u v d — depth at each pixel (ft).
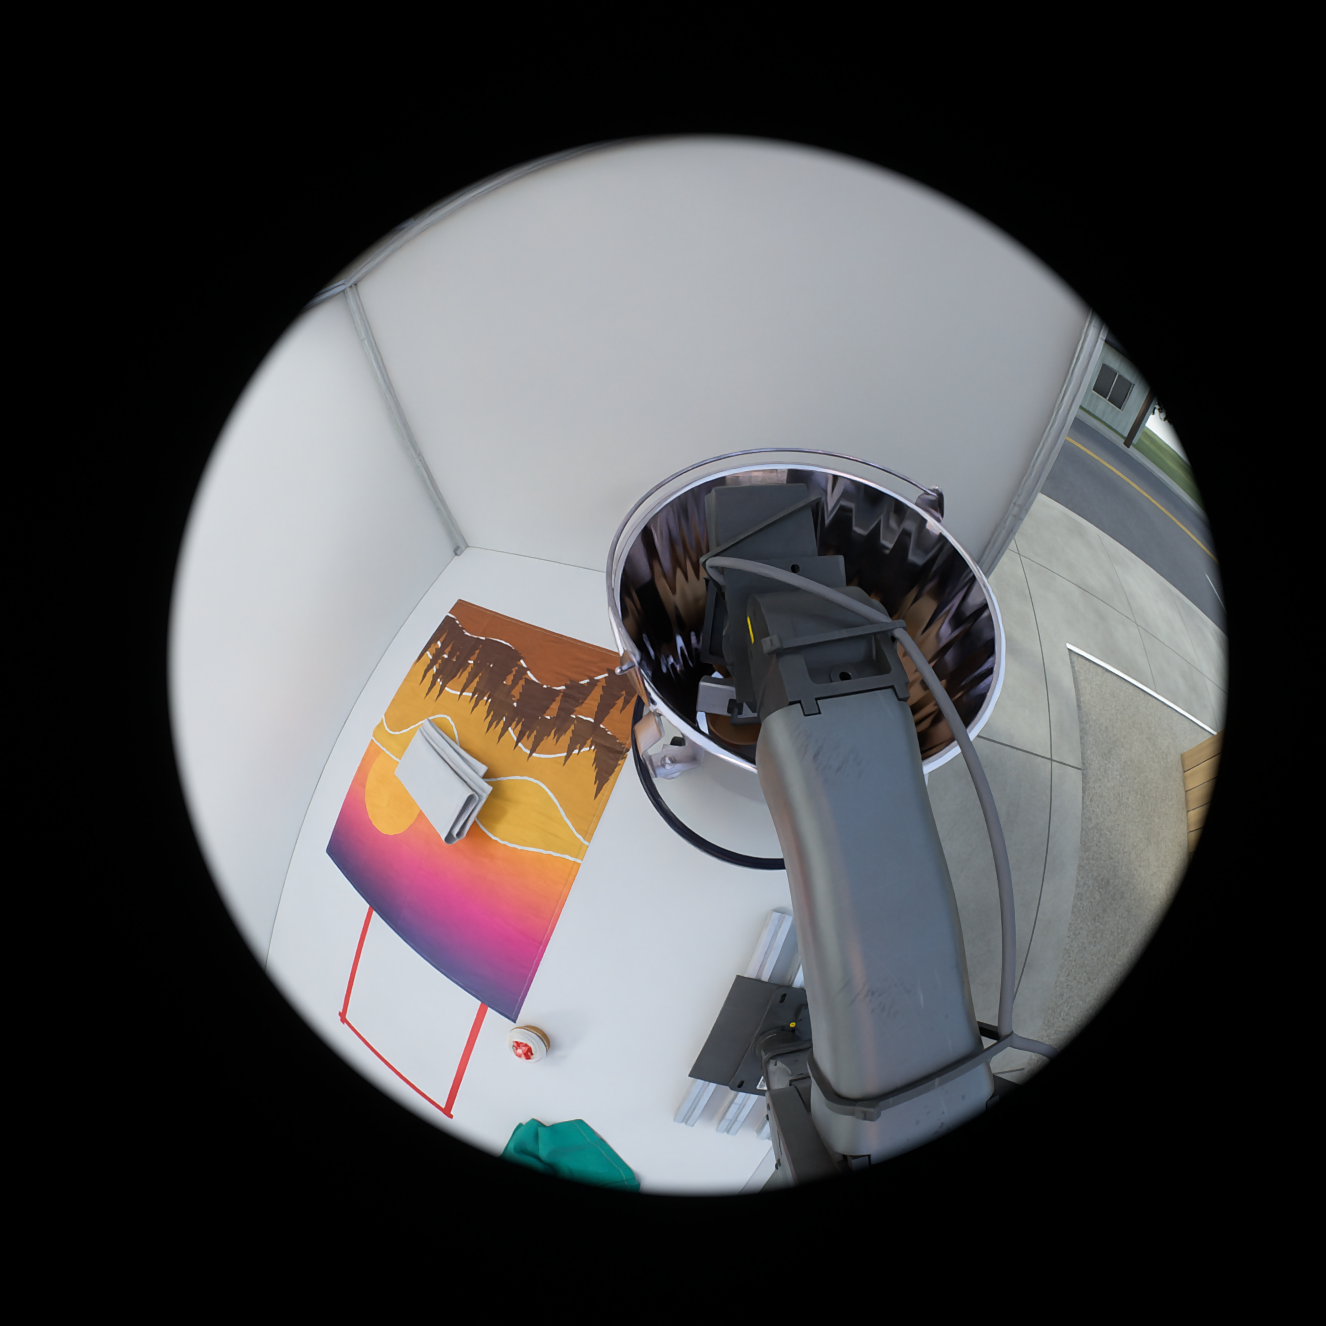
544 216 0.666
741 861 1.343
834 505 1.196
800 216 0.581
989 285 0.520
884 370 0.991
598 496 2.045
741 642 0.688
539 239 0.767
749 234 0.691
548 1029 1.198
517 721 2.083
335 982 1.071
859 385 1.086
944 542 0.975
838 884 0.327
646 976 1.391
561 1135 0.778
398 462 1.955
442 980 1.270
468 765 1.834
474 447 1.931
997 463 1.057
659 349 1.207
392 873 1.570
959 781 4.249
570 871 1.663
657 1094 1.011
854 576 1.356
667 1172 0.679
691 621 1.433
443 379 1.483
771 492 0.682
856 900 0.312
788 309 0.922
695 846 1.388
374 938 1.326
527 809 1.824
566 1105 0.928
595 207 0.642
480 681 2.226
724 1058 1.064
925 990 0.238
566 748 1.997
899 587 1.219
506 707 2.129
